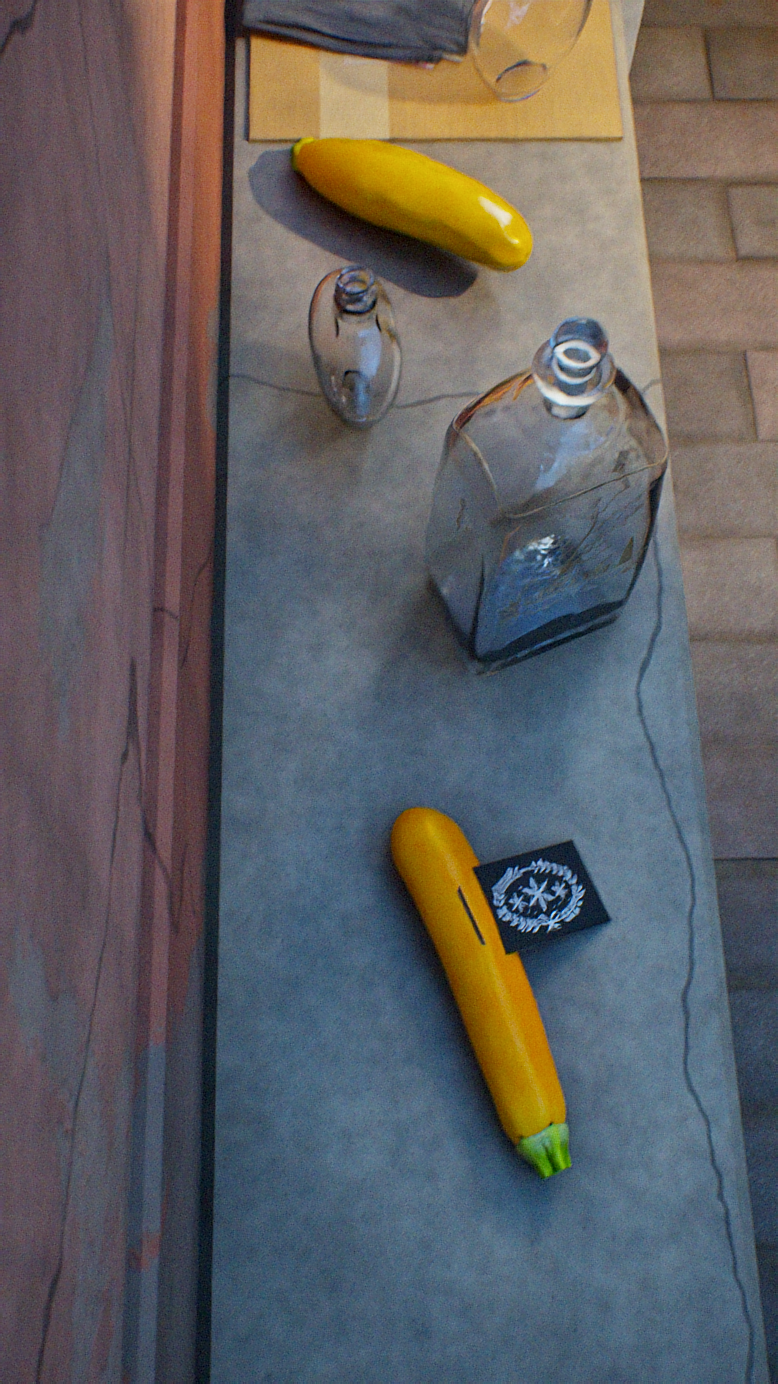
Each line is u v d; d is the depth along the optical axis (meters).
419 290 1.078
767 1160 1.272
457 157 1.124
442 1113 0.862
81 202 0.564
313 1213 0.840
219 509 1.014
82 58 0.570
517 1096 0.834
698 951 0.899
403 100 1.140
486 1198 0.845
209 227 0.996
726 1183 0.849
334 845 0.921
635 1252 0.835
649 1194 0.846
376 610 0.982
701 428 1.546
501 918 0.872
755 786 1.398
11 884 0.430
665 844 0.924
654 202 1.654
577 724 0.953
